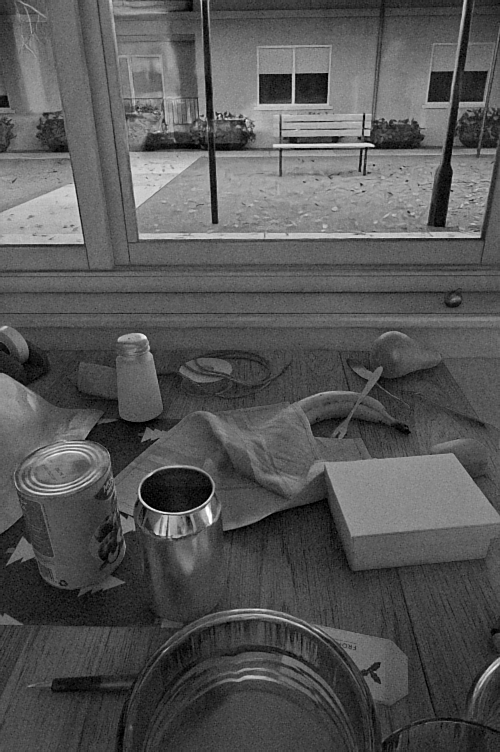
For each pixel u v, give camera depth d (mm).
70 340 892
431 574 451
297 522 508
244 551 476
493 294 937
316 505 529
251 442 581
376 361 746
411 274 935
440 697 359
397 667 377
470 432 641
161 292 965
